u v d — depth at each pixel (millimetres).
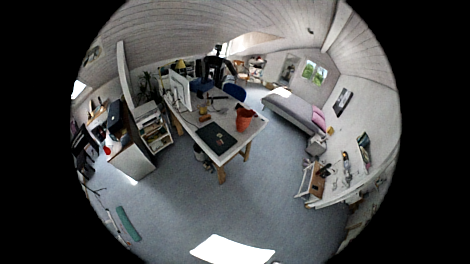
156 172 1175
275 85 4288
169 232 592
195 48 1978
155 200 868
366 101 726
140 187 891
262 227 908
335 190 769
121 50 442
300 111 2500
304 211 1071
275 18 1028
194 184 1243
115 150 561
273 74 4429
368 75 546
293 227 865
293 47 2942
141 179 987
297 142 2301
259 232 845
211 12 766
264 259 440
